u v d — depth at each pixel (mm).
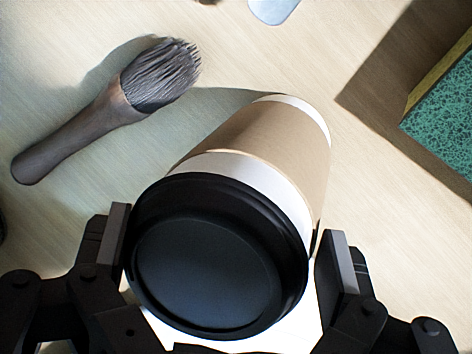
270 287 219
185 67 287
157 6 298
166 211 213
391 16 266
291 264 216
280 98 291
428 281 325
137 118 307
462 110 244
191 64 290
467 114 244
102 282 194
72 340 199
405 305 337
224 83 306
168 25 301
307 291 322
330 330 184
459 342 338
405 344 199
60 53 328
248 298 224
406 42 270
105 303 187
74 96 338
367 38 274
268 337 346
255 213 211
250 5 244
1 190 391
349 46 278
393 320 207
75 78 332
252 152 235
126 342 169
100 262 203
